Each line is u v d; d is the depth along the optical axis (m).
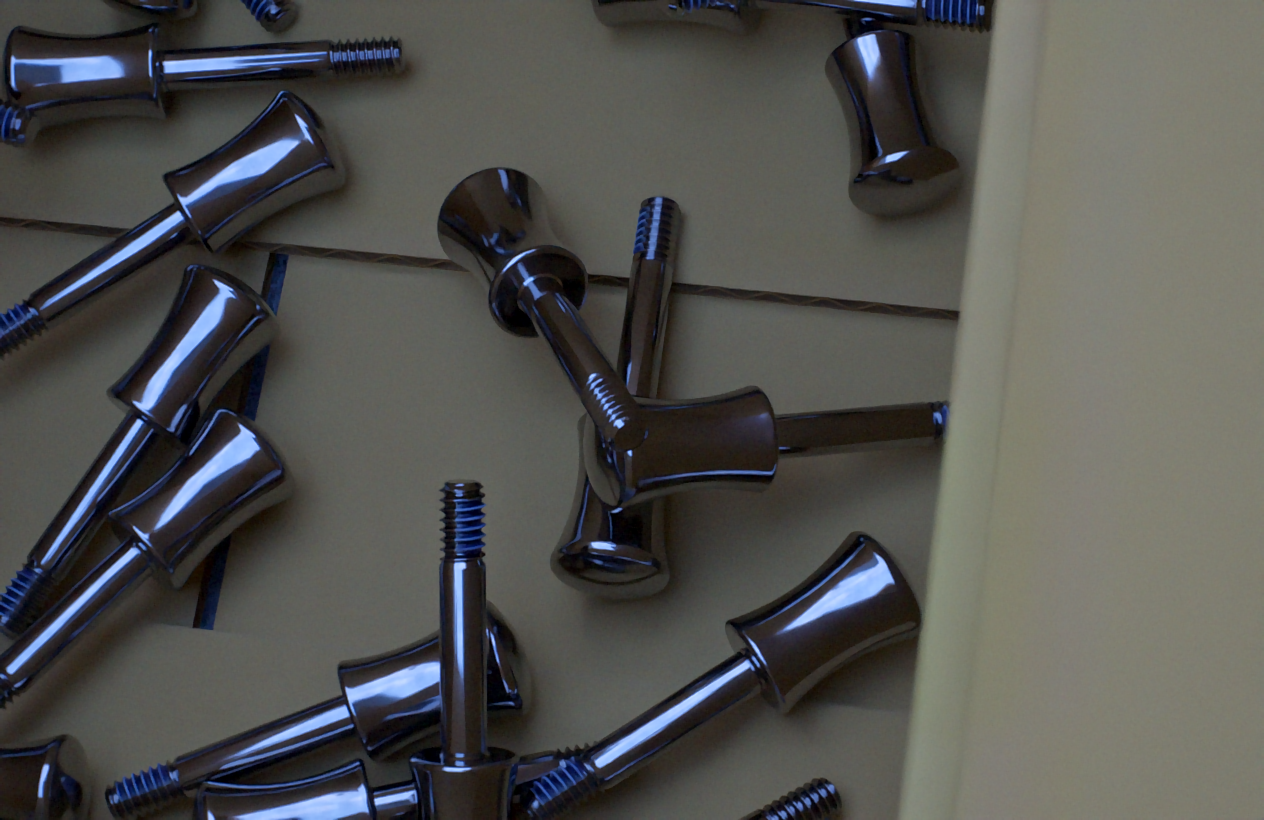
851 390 0.430
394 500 0.430
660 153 0.442
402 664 0.403
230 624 0.426
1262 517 0.141
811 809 0.398
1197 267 0.150
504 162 0.444
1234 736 0.137
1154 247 0.153
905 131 0.423
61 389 0.441
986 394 0.163
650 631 0.420
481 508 0.390
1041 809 0.145
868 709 0.409
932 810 0.154
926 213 0.435
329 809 0.396
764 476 0.406
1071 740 0.145
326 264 0.445
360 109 0.449
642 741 0.398
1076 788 0.144
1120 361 0.152
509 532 0.427
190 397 0.424
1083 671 0.146
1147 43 0.159
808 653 0.400
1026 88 0.169
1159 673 0.142
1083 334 0.155
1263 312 0.145
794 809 0.398
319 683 0.417
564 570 0.410
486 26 0.453
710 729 0.410
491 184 0.426
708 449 0.402
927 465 0.425
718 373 0.433
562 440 0.431
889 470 0.425
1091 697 0.145
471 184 0.427
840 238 0.435
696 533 0.424
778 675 0.398
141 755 0.416
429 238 0.441
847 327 0.434
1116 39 0.161
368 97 0.450
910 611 0.401
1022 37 0.171
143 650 0.421
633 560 0.405
